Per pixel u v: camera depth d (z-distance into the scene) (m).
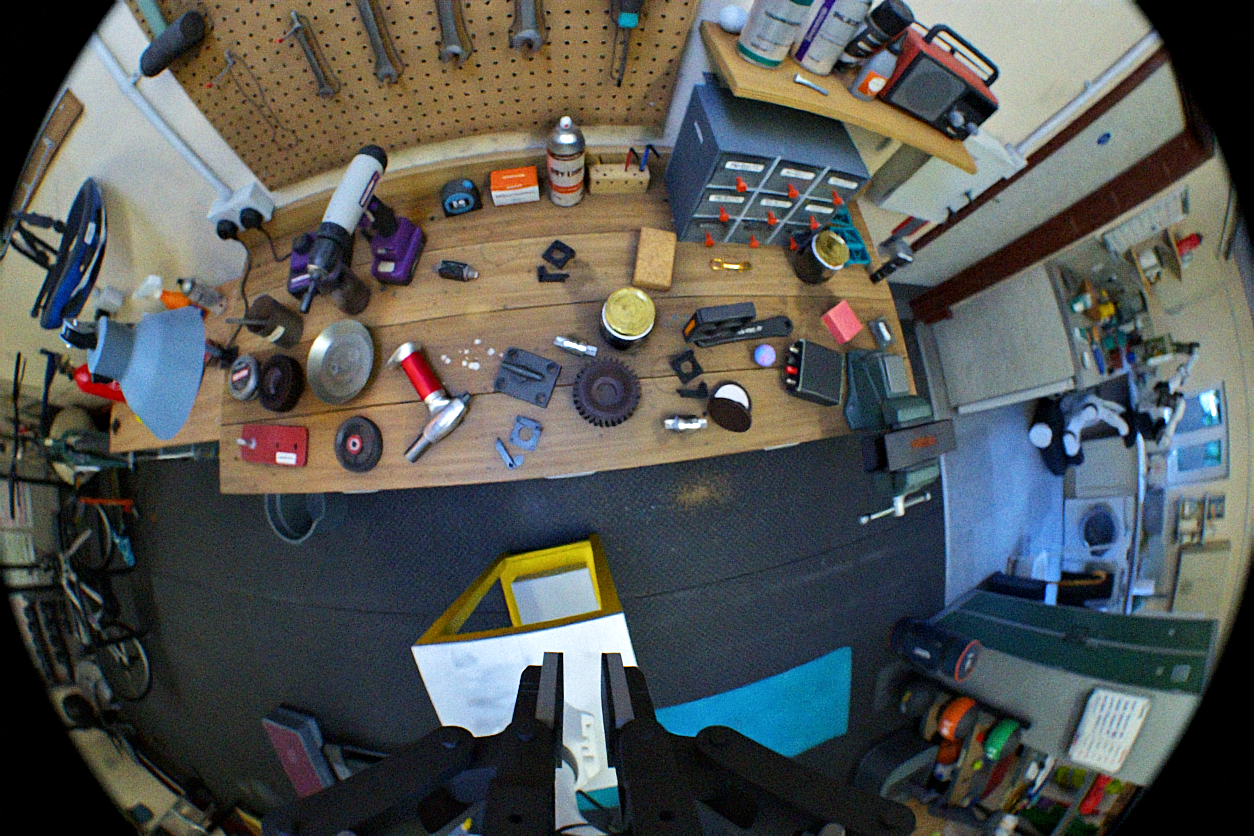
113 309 0.384
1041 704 0.583
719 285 0.658
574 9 0.315
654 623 1.382
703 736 0.071
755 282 0.670
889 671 1.438
